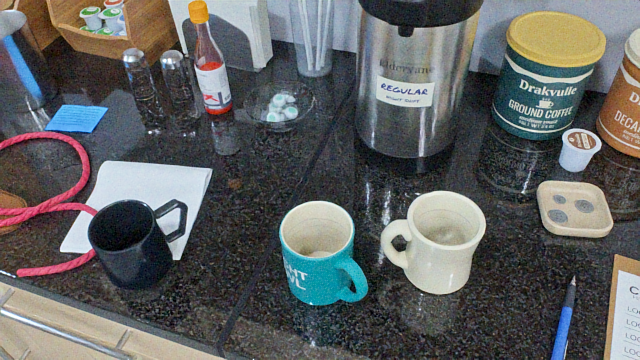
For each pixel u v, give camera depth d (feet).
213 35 3.019
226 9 2.861
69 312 2.441
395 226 1.887
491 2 2.726
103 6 3.430
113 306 2.008
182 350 2.274
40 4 3.267
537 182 2.393
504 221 2.239
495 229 2.210
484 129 2.664
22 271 2.100
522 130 2.567
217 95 2.718
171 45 3.320
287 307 1.982
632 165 2.449
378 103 2.216
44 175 2.534
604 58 2.729
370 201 2.345
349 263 1.765
